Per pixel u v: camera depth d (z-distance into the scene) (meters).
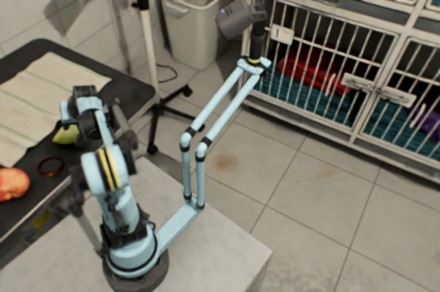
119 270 0.845
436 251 1.666
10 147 1.165
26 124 1.227
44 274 0.938
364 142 1.826
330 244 1.663
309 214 1.754
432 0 1.376
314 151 2.000
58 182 1.095
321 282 1.556
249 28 1.740
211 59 2.420
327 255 1.630
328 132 1.899
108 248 0.741
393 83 2.083
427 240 1.697
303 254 1.628
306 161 1.955
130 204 0.678
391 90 1.573
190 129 0.792
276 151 1.992
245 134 2.063
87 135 0.780
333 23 2.164
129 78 1.399
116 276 0.883
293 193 1.825
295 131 2.089
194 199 0.981
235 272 0.951
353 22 1.465
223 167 1.912
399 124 1.893
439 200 1.832
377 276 1.583
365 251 1.650
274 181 1.866
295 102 1.966
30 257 0.964
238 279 0.941
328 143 2.040
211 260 0.969
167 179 1.125
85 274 0.939
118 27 2.077
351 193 1.838
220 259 0.971
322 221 1.733
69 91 1.333
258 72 0.866
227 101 2.229
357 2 1.404
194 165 1.914
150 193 1.092
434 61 2.032
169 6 2.078
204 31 2.161
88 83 1.367
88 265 0.953
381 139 1.773
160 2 2.321
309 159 1.964
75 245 0.986
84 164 0.552
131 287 0.877
